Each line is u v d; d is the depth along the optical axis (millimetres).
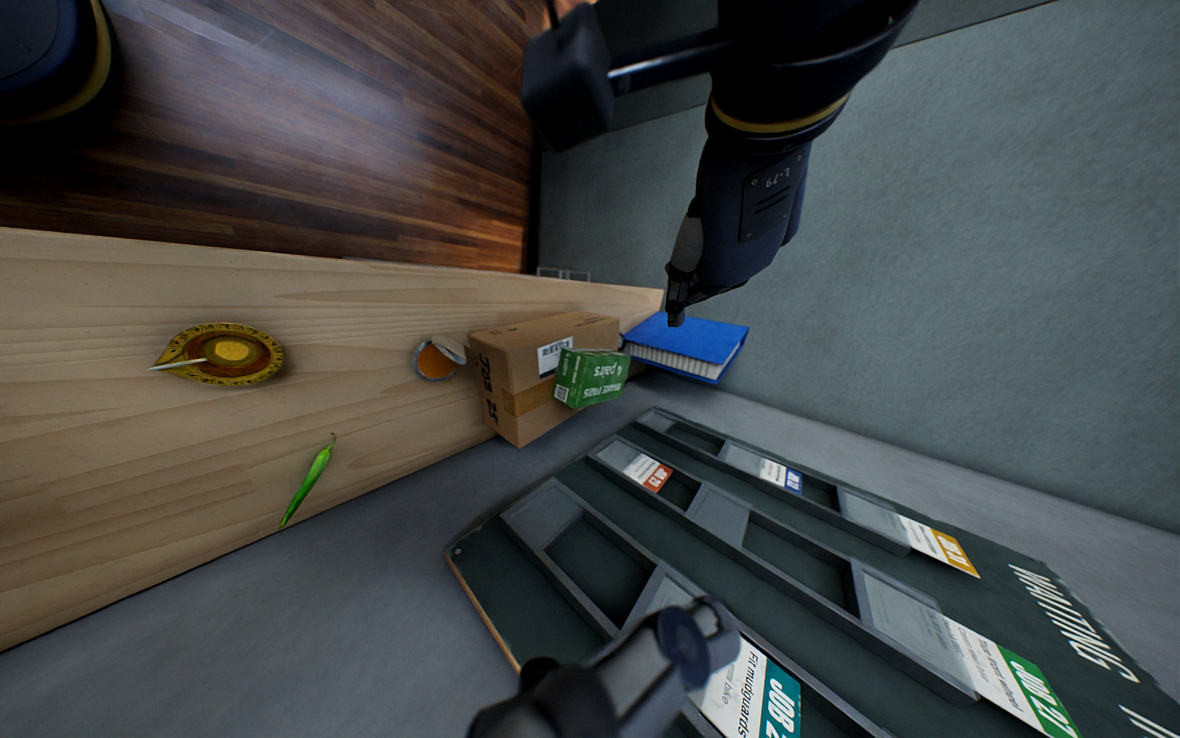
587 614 259
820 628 282
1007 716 233
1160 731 235
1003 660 257
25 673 209
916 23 557
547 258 1412
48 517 211
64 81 424
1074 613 326
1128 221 469
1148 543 476
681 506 419
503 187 1255
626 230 1085
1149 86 435
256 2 647
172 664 222
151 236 646
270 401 285
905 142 601
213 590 271
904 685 246
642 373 1081
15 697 198
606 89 83
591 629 260
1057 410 556
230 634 242
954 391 637
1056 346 540
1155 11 421
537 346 405
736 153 127
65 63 419
